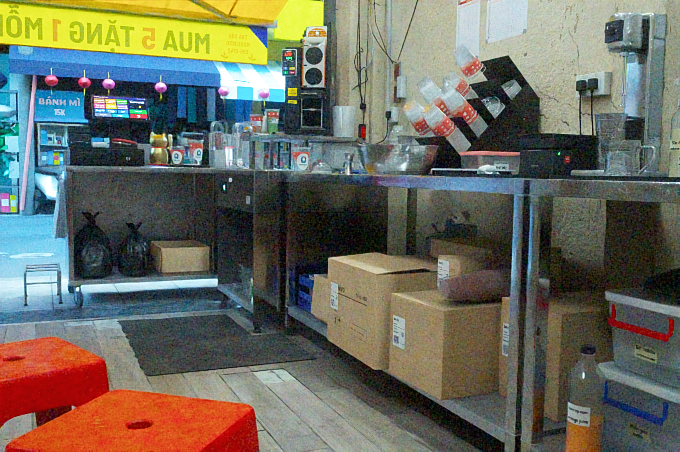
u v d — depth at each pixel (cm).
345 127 386.1
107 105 405.2
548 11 280.0
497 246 254.4
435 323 202.1
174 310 389.9
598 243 257.1
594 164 228.0
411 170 252.9
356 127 413.7
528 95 280.4
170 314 379.0
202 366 278.6
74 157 384.4
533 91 281.3
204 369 274.3
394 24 401.6
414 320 212.7
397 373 222.9
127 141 399.1
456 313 200.2
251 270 360.4
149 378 262.8
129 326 346.9
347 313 251.1
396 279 231.0
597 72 251.6
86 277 397.8
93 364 125.5
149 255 410.5
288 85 384.6
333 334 264.2
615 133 208.3
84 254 394.9
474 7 327.1
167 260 410.7
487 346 206.2
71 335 328.0
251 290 346.7
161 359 287.7
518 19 297.4
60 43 524.5
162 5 546.3
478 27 324.5
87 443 89.0
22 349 134.2
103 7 530.9
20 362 125.3
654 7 219.6
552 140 220.7
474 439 207.7
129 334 330.1
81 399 123.7
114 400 105.7
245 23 577.1
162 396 107.8
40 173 1142.6
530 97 280.9
